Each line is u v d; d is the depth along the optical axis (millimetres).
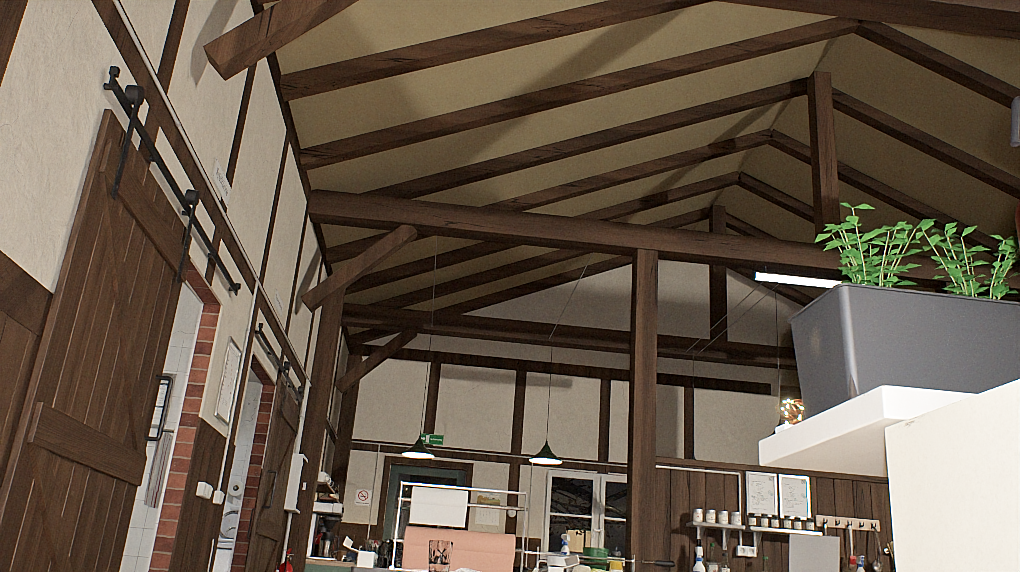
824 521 6550
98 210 2803
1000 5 4148
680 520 6478
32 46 2358
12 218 2346
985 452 815
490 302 11257
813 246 7321
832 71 8065
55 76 2506
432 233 7182
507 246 9471
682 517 6487
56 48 2495
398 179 7377
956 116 7815
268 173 5406
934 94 7719
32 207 2450
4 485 2404
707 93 7849
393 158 7000
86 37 2680
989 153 8005
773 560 6446
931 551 885
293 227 6426
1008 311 1172
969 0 4140
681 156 8925
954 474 859
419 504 3527
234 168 4573
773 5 4229
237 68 3763
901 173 8802
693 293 11979
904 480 948
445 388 11177
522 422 11123
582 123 7562
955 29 4298
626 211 9732
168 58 3412
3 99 2239
